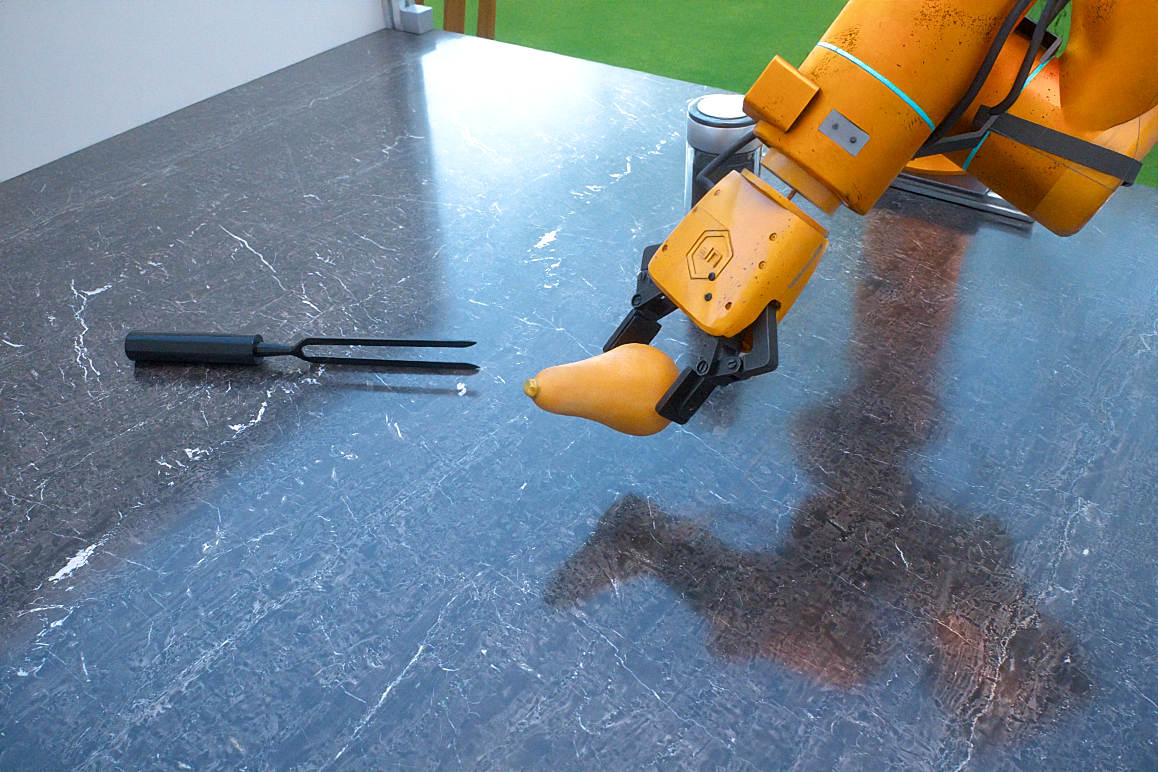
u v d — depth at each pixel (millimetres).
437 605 678
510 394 863
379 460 799
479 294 994
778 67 638
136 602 687
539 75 1479
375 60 1557
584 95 1410
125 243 1105
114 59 1316
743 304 666
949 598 668
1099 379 854
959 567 690
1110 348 890
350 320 964
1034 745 577
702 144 896
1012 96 678
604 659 638
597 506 750
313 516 750
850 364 882
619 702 612
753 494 755
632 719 602
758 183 672
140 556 722
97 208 1178
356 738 597
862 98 633
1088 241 1043
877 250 1040
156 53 1363
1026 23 705
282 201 1174
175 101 1412
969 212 1101
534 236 1085
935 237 1058
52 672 640
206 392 879
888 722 594
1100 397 834
